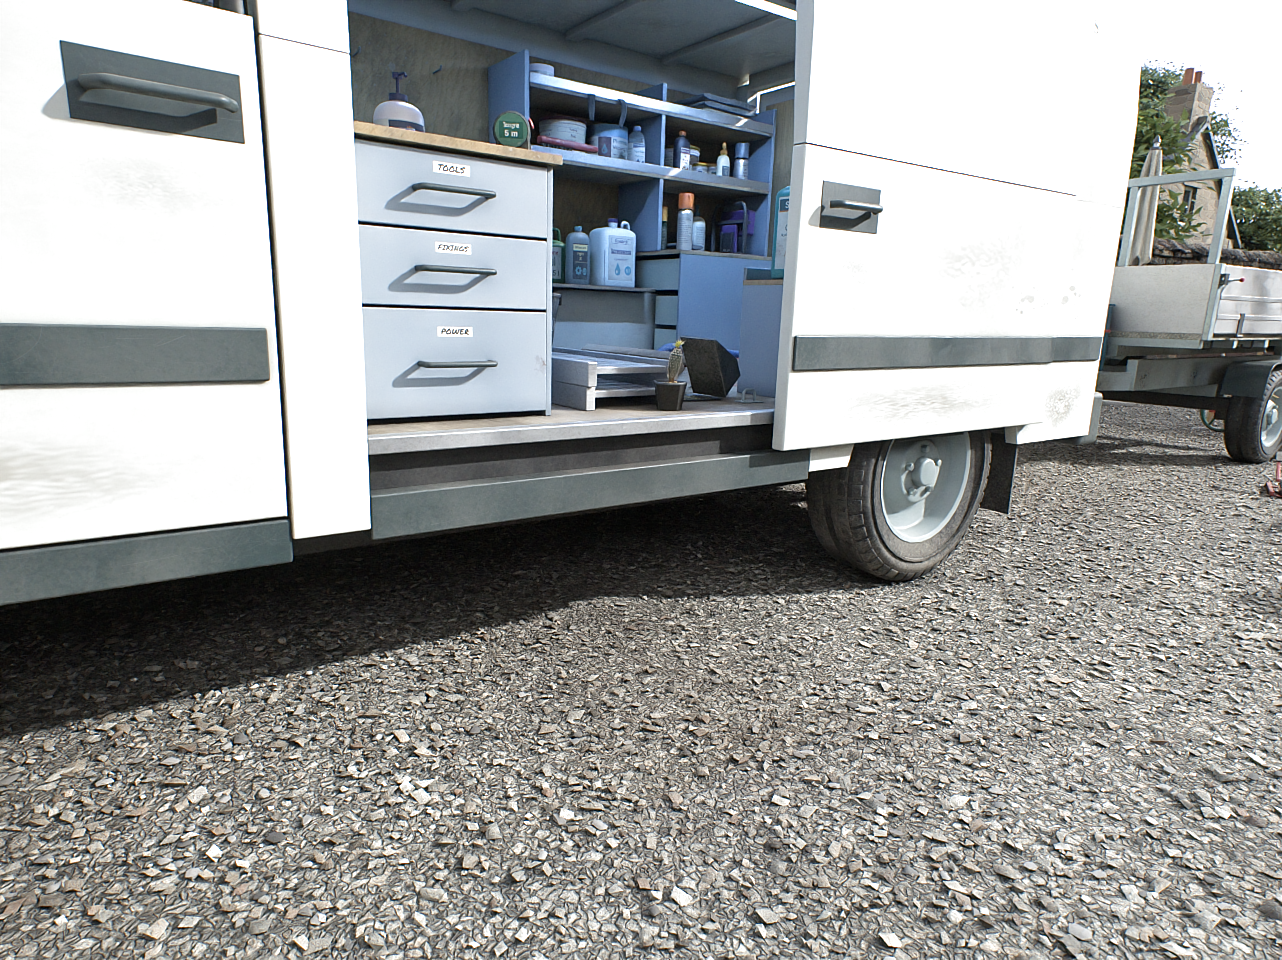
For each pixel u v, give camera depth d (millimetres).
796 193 1772
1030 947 1044
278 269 1223
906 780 1401
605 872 1148
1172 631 2131
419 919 1046
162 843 1179
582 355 2209
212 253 1170
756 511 3245
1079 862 1215
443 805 1287
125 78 1045
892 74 1858
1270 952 1062
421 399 1517
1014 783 1406
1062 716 1648
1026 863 1196
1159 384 4287
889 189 1923
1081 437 2812
